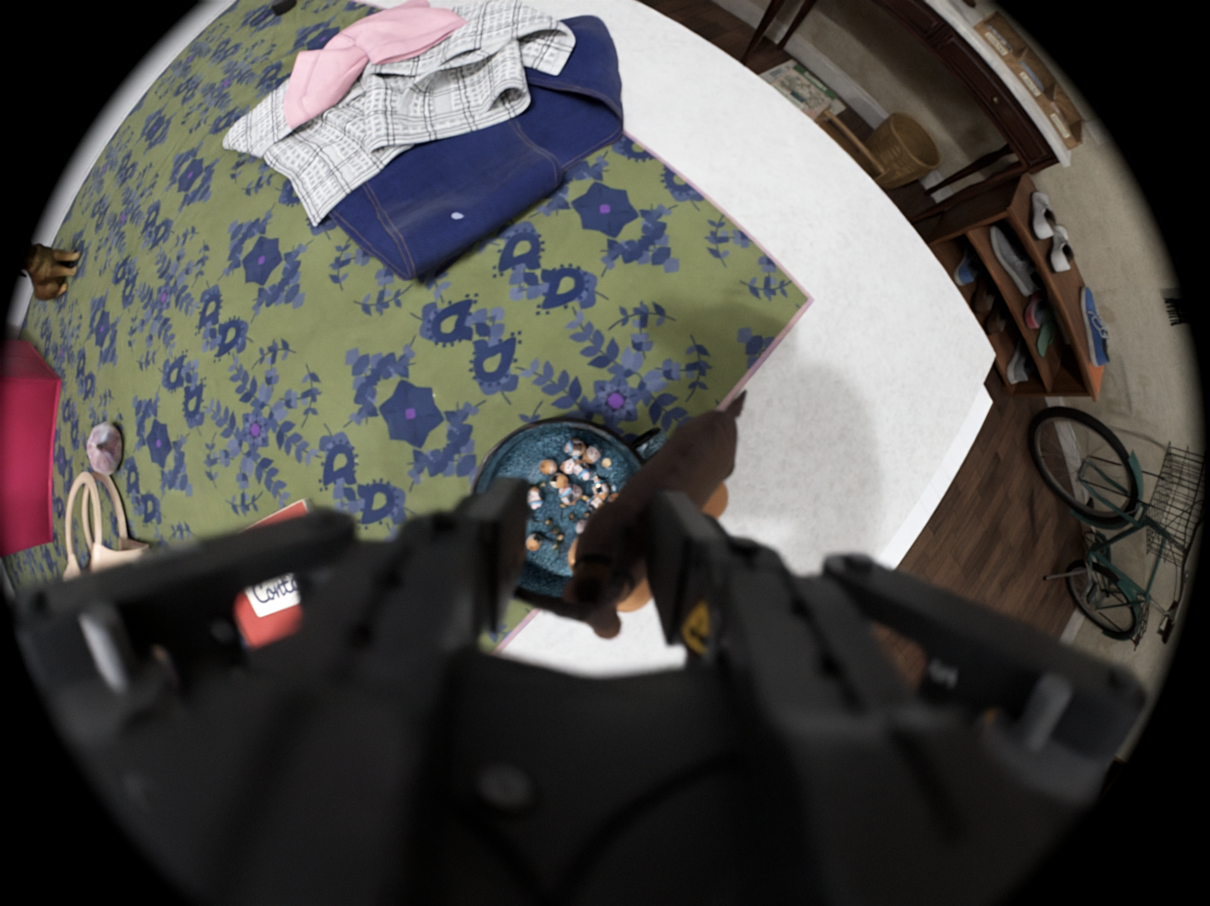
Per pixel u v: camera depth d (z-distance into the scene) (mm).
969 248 1144
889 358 353
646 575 107
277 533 50
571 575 319
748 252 333
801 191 332
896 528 369
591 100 307
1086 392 848
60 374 264
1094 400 813
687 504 94
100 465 259
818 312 343
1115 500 1101
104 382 282
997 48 352
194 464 307
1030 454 1342
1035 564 1409
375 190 289
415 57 274
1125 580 881
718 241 330
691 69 312
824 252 339
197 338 296
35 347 245
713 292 334
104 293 268
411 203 289
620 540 86
